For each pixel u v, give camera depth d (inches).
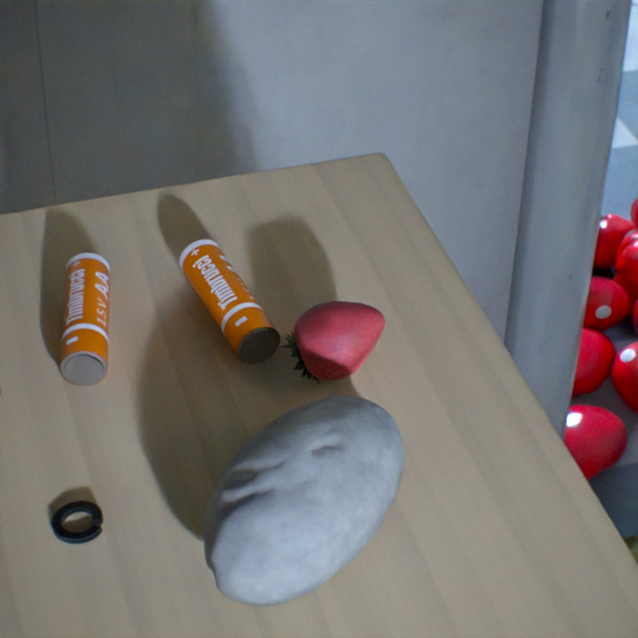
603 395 70.65
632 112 90.27
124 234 20.57
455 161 44.73
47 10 37.70
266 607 15.60
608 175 84.93
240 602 14.90
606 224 75.75
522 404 18.07
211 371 18.44
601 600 15.71
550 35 42.07
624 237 74.55
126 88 39.83
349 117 42.60
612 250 75.45
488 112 43.96
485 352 18.80
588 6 41.73
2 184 40.47
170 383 18.26
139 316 19.23
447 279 19.92
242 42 40.04
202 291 19.05
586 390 68.76
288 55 40.72
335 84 41.76
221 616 15.49
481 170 45.24
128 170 41.45
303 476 15.29
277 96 41.43
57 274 19.87
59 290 19.61
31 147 40.04
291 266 20.08
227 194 21.34
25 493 16.79
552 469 17.22
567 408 52.34
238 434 17.60
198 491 16.87
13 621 15.36
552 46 42.24
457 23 41.71
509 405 18.05
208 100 40.84
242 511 14.99
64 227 20.68
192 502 16.74
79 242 20.42
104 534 16.34
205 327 19.08
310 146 42.81
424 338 18.99
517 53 42.96
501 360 18.68
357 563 16.09
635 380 67.62
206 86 40.55
